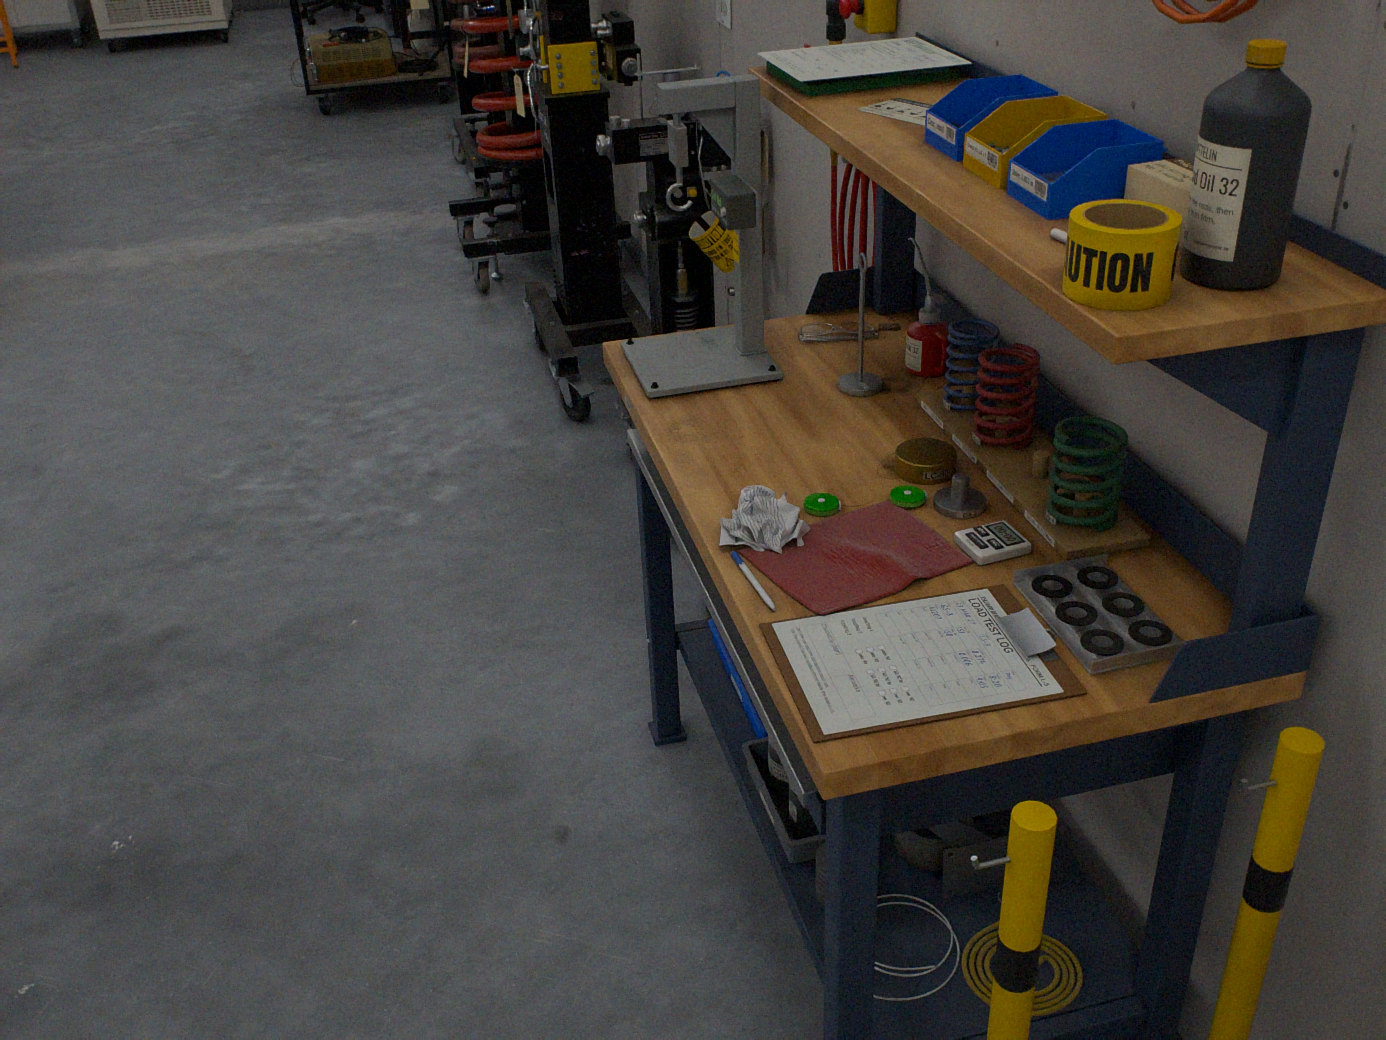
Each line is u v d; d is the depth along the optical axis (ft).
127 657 10.255
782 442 6.753
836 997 5.480
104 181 21.391
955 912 6.661
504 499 12.117
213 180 21.190
